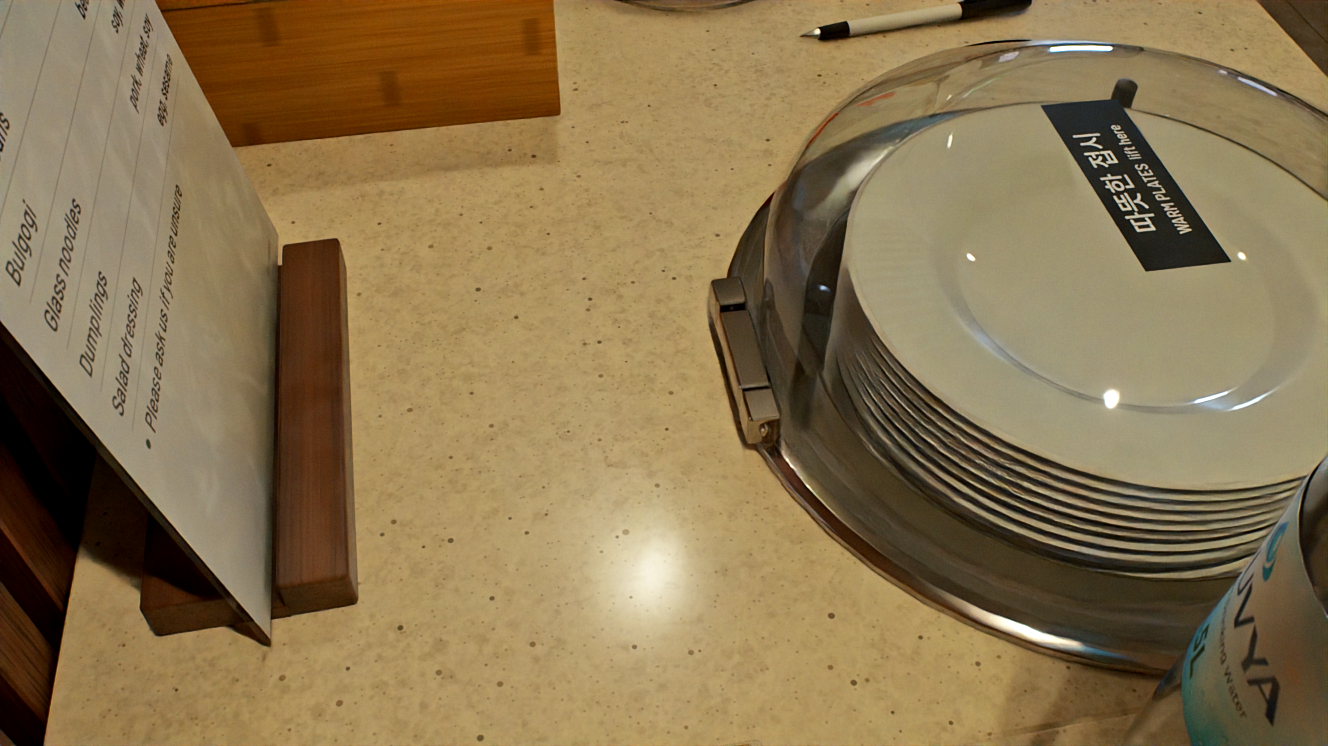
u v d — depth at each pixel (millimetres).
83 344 314
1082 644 407
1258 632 245
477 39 573
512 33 574
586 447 470
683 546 439
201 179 445
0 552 390
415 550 436
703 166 589
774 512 450
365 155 592
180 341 384
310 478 433
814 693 400
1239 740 254
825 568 433
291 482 431
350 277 533
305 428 448
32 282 294
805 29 674
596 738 388
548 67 592
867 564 433
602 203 569
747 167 589
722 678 403
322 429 448
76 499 446
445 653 408
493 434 473
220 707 393
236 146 595
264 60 561
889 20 666
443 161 589
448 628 415
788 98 629
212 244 439
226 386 417
